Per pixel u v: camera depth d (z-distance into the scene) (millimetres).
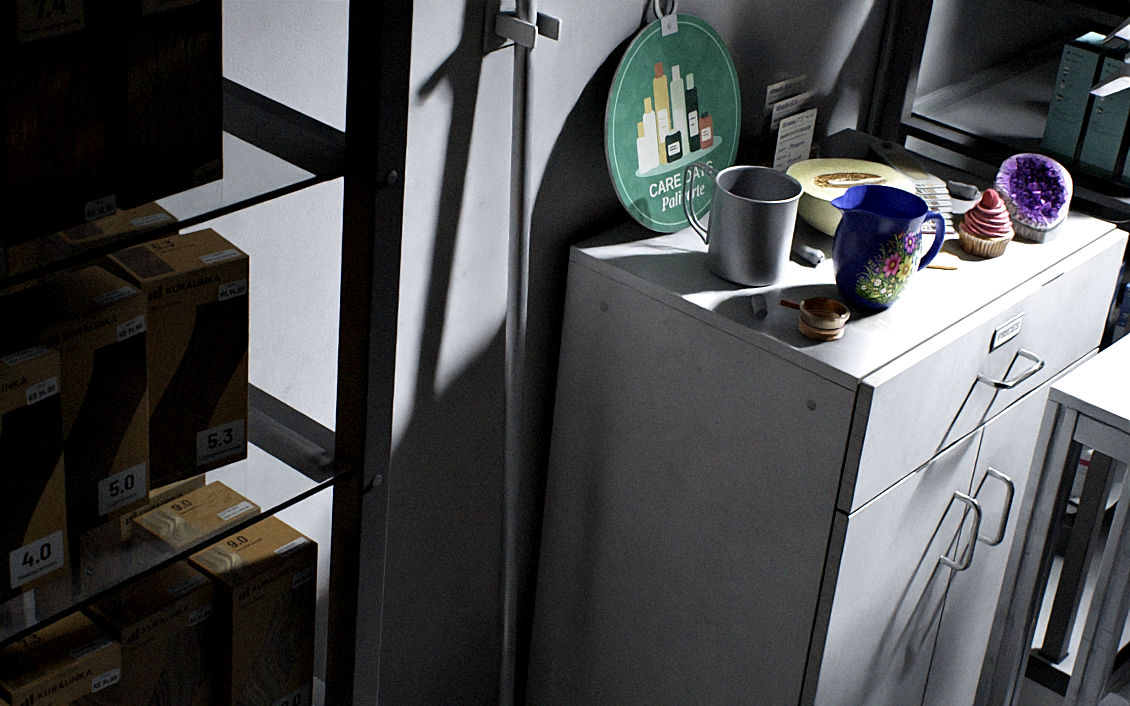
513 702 2577
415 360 2115
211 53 1126
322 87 1837
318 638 2176
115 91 1086
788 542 2149
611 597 2376
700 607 2276
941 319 2147
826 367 2032
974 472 2322
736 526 2195
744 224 2139
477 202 2093
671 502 2252
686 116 2269
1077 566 2736
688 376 2169
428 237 2050
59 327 1153
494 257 2156
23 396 1114
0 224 1057
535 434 2364
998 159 2609
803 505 2116
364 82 1201
